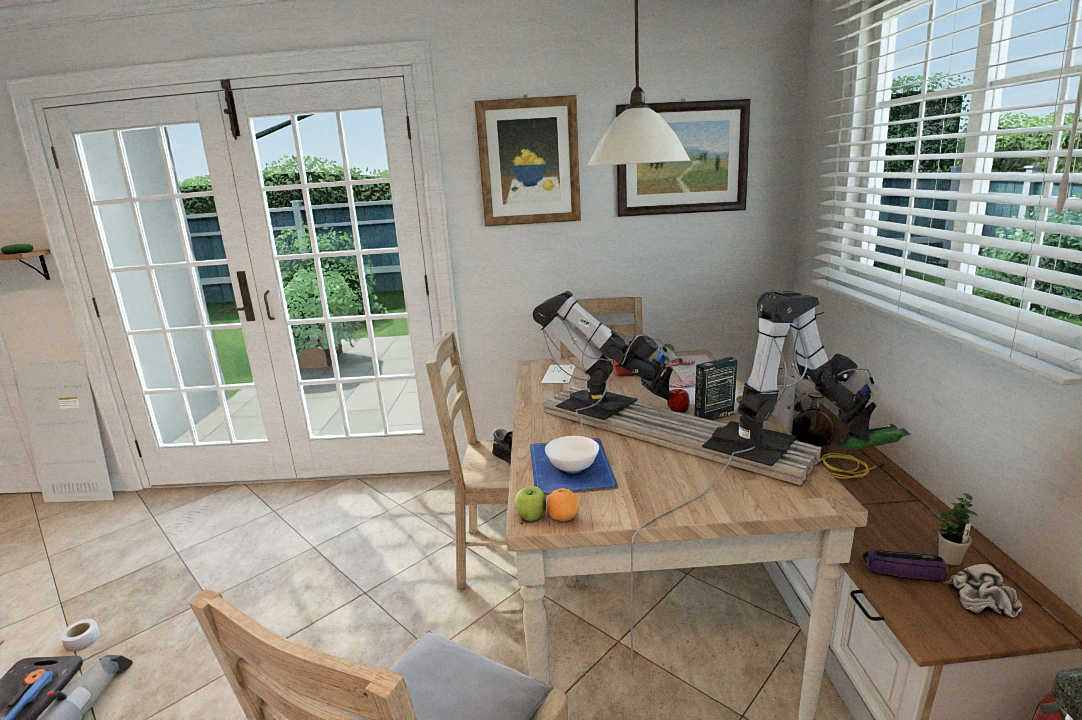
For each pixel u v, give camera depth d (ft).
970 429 5.541
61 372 9.519
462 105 8.412
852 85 7.123
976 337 5.083
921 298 5.883
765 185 8.873
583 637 6.474
